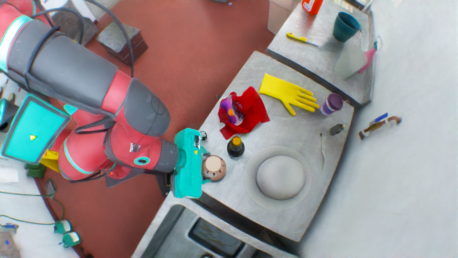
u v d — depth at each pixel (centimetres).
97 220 138.9
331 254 42.4
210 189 67.0
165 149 37.9
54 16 135.2
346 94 78.9
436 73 23.7
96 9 261.4
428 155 23.3
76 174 33.3
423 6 25.0
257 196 65.3
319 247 51.6
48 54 11.0
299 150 70.8
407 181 28.5
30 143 23.0
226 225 62.5
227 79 183.9
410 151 31.8
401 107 43.0
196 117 171.9
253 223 124.2
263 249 59.1
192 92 180.2
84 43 208.0
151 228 61.8
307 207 63.6
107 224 138.4
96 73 17.0
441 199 13.3
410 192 25.4
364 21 100.7
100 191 149.3
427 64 28.7
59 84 13.4
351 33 77.6
